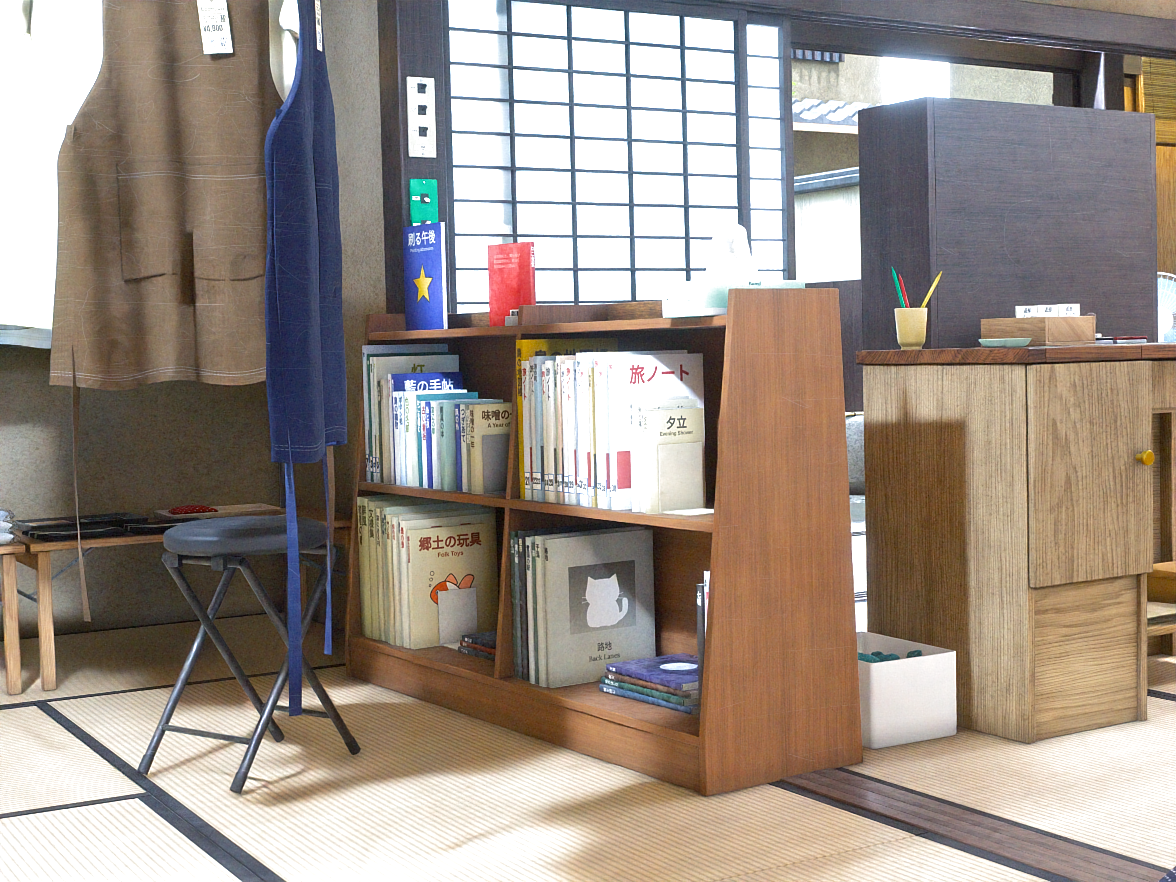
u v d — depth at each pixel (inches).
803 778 116.07
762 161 191.63
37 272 112.40
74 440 95.16
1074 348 124.59
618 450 123.85
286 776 121.02
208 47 98.34
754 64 190.66
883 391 136.93
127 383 97.25
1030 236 149.96
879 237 149.52
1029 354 122.27
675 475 121.44
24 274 112.63
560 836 104.44
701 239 185.93
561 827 106.41
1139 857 96.68
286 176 77.81
